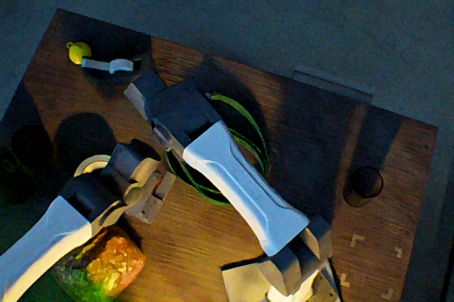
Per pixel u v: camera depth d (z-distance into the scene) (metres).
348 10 2.173
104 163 1.232
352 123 1.321
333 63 2.096
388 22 2.163
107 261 1.116
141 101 0.848
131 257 1.143
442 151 1.999
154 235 1.220
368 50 2.119
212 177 0.782
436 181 1.962
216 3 2.161
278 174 1.274
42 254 0.782
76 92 1.321
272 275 0.790
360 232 1.238
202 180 1.264
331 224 1.242
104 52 1.357
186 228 1.228
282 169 1.279
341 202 1.259
